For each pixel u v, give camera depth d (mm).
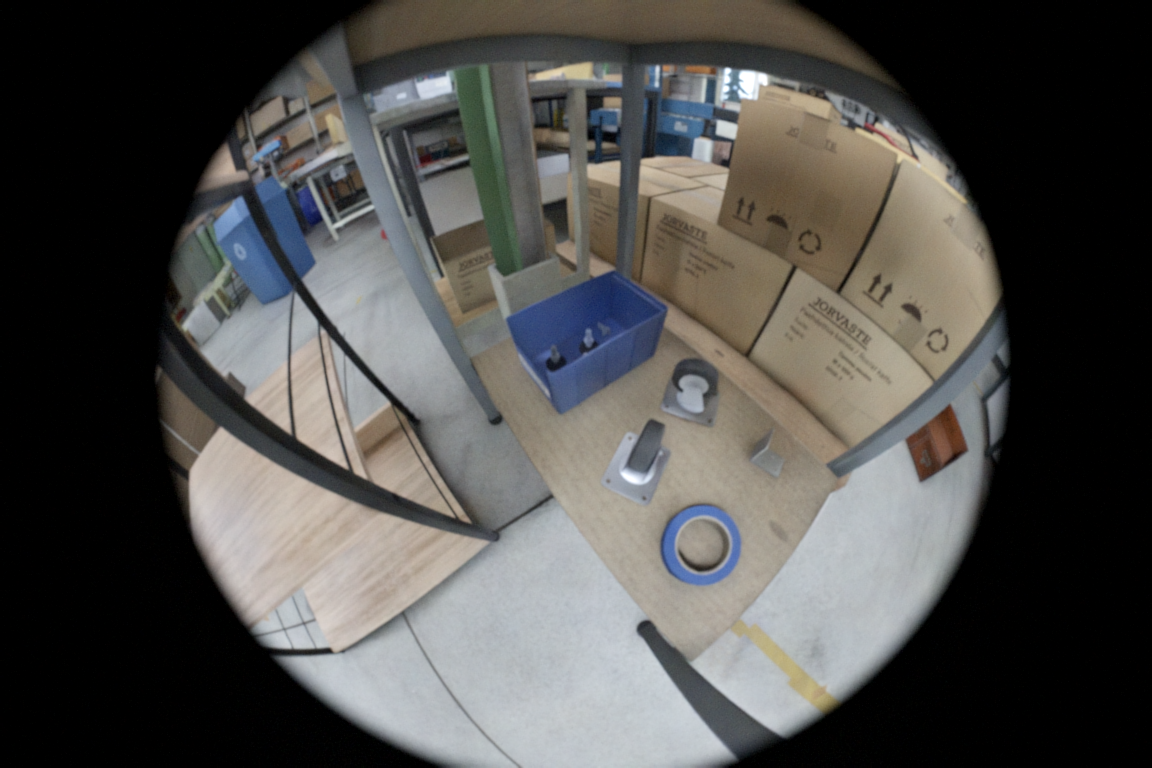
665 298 806
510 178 443
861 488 531
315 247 1888
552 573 501
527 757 198
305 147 2269
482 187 426
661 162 948
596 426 459
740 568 303
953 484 415
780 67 157
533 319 487
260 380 857
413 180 765
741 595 278
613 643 401
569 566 510
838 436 498
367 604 382
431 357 891
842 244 335
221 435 262
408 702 259
